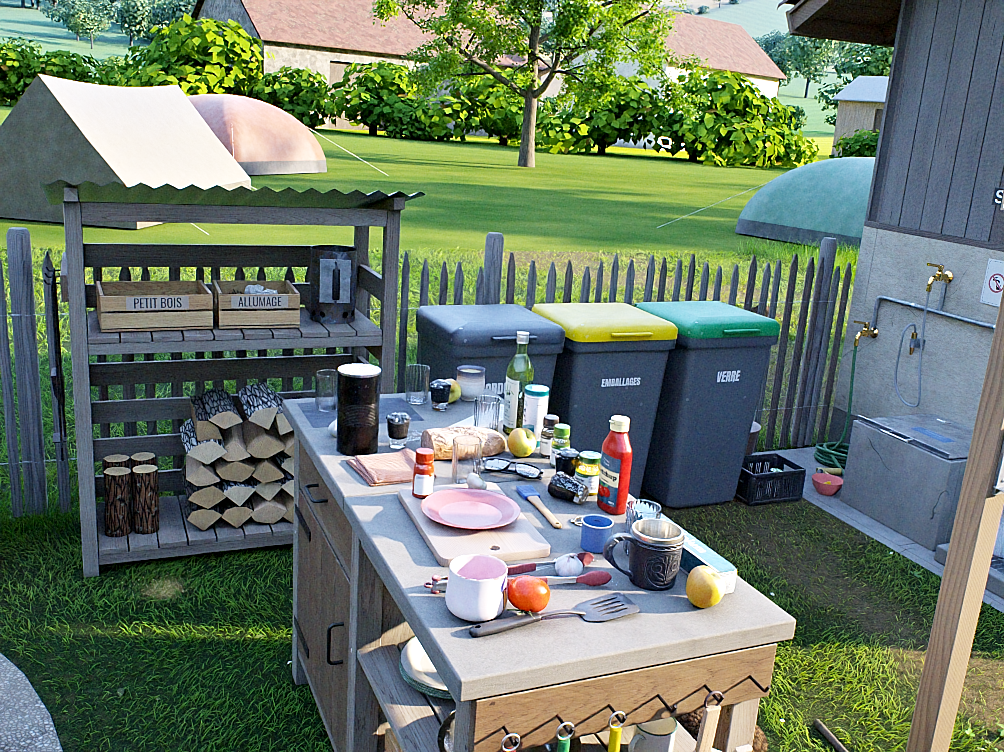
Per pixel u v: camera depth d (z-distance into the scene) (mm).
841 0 4886
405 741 1814
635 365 3894
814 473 4823
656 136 43832
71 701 2662
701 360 4013
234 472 3505
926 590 3672
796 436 5184
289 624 3128
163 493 4072
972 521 1922
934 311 4518
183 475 3655
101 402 3606
